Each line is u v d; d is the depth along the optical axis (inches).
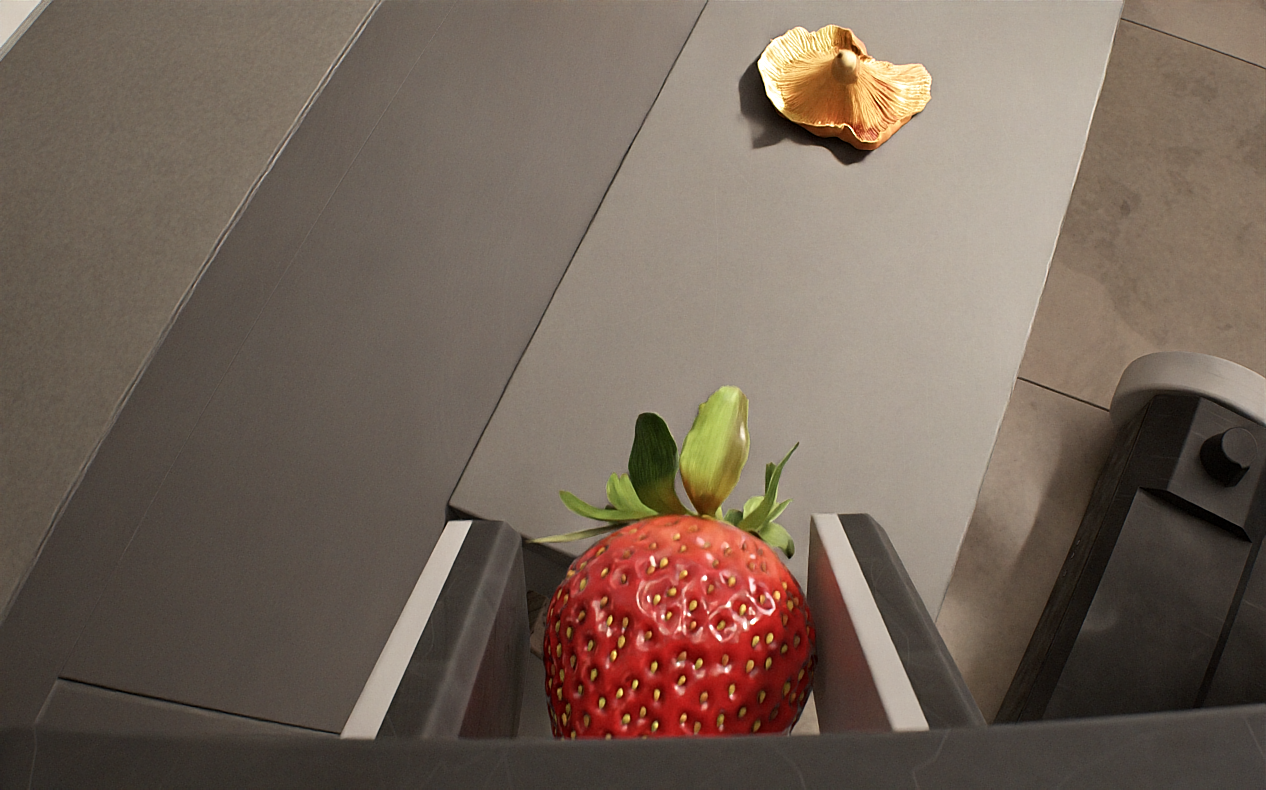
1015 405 46.16
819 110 18.54
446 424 15.53
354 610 14.68
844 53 16.96
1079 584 36.19
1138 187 49.85
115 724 9.87
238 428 10.39
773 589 4.48
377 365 12.80
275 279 10.03
